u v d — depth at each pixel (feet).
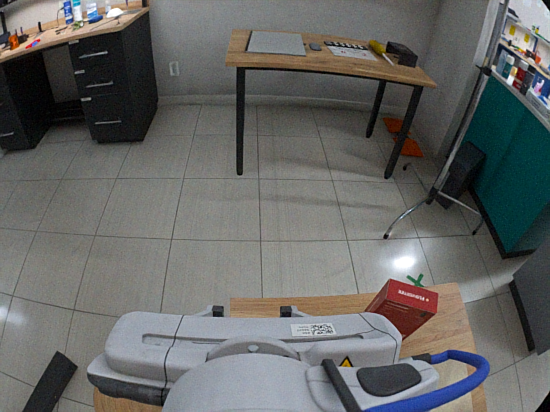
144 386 0.449
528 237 4.369
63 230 4.983
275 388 0.310
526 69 3.879
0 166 6.185
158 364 0.485
